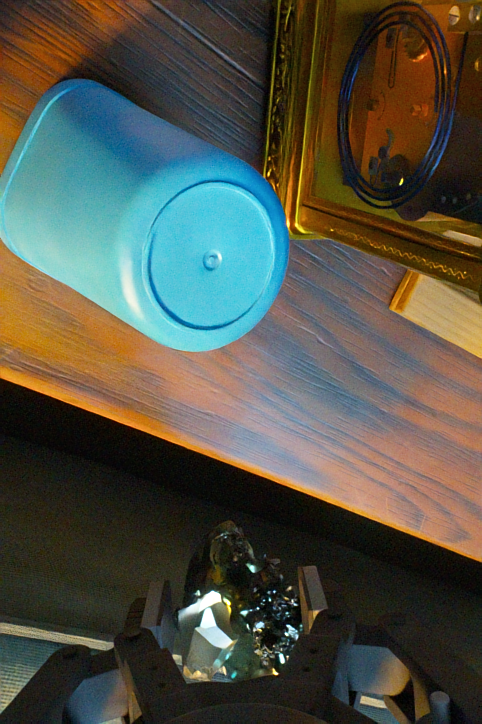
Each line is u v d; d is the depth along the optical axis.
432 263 0.230
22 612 0.341
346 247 0.339
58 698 0.218
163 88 0.282
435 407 0.394
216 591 0.281
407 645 0.225
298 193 0.290
